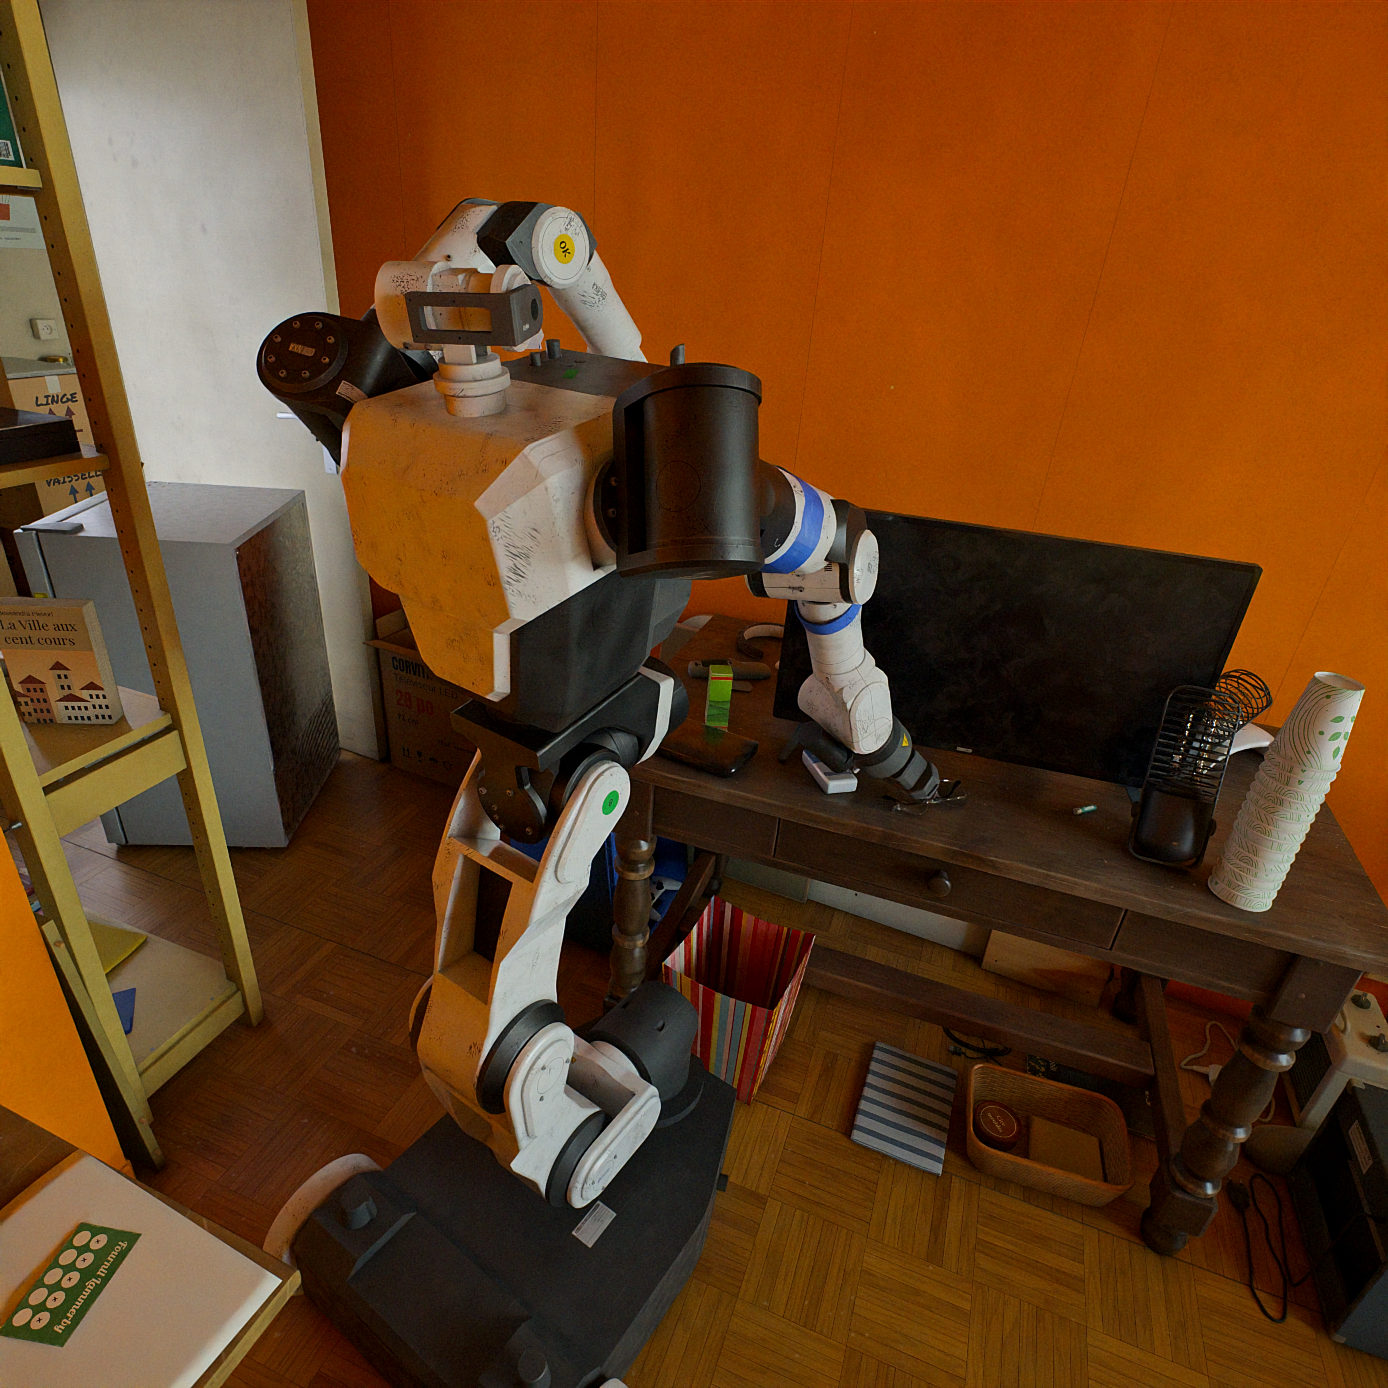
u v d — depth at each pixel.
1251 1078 1.283
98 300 1.147
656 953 1.830
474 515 0.664
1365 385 1.453
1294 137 1.365
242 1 1.845
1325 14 1.297
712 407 0.618
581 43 1.741
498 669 0.773
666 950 1.859
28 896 1.801
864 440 1.828
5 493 3.373
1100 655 1.261
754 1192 1.537
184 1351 0.641
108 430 1.209
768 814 1.321
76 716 1.368
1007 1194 1.571
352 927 2.043
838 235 1.690
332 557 2.405
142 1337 0.647
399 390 0.779
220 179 2.053
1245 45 1.346
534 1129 1.026
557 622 0.741
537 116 1.835
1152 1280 1.454
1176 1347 1.364
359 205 2.095
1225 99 1.381
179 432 2.464
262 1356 1.258
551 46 1.767
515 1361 1.095
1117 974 2.085
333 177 2.093
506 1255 1.249
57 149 1.060
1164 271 1.502
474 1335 1.136
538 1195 1.332
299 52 1.841
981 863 1.231
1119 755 1.320
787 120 1.646
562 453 0.666
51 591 1.905
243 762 2.132
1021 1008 1.776
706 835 1.437
